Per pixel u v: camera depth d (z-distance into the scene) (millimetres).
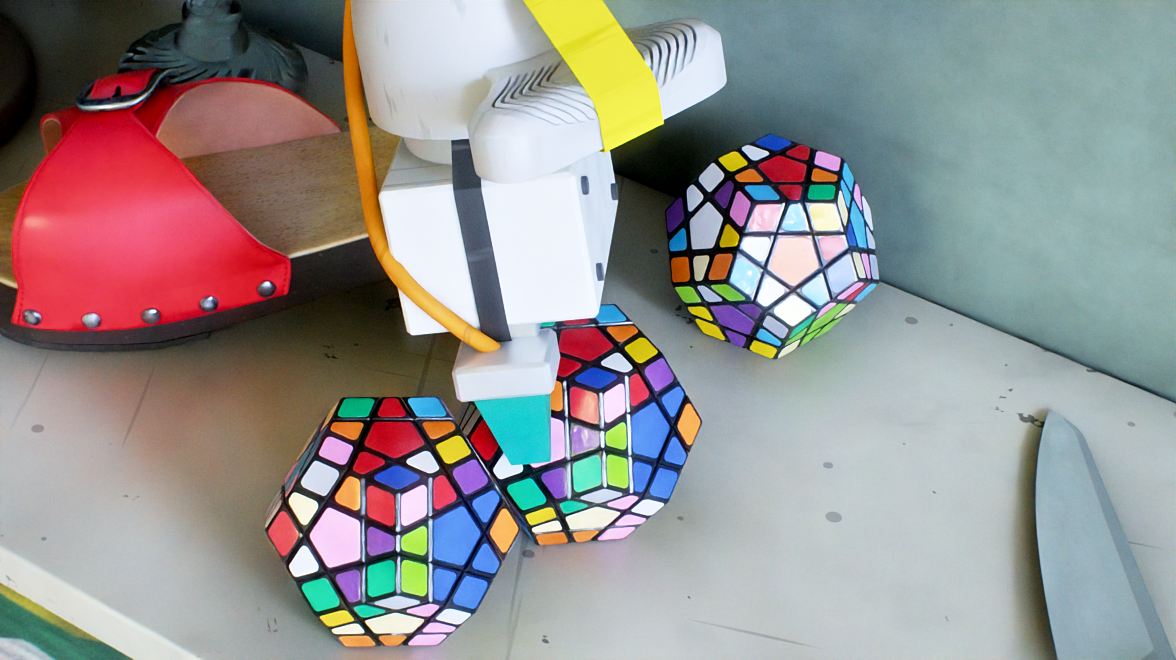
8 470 826
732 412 885
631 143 1007
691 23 723
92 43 1069
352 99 759
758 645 784
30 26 1078
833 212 878
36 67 1049
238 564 797
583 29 701
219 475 833
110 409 858
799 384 902
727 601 801
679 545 822
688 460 860
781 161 897
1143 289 901
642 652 778
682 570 812
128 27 1084
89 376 873
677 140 993
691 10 956
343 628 752
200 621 773
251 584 789
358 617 745
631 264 958
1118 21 852
